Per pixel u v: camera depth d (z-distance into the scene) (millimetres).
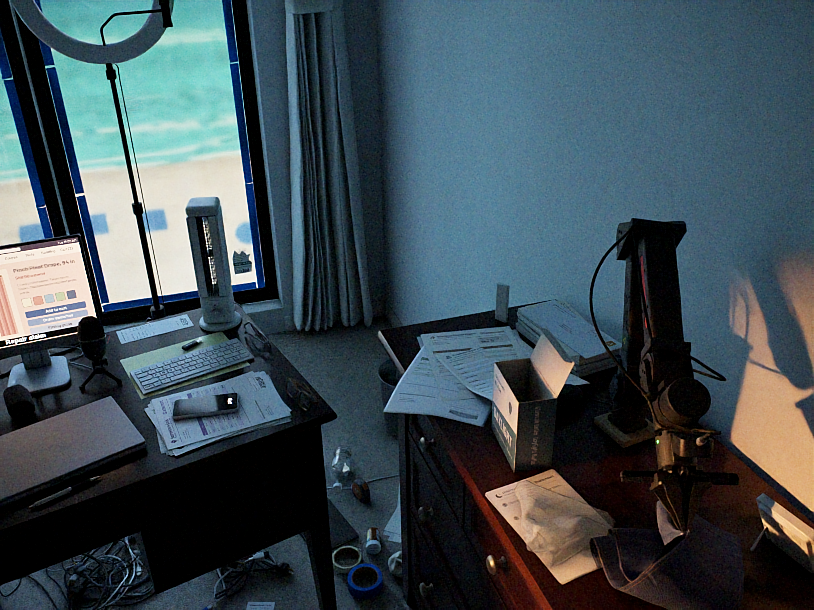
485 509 1245
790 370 1211
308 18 2906
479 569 1457
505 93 2044
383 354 3384
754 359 1286
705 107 1301
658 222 1207
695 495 1078
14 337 1775
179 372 1860
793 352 1198
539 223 1976
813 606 1044
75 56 2187
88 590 2210
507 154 2095
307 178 3168
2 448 1585
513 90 1995
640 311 1294
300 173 3138
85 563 2305
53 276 1759
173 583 1704
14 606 2163
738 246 1279
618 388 1329
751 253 1252
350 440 2825
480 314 1842
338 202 3269
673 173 1413
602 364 1597
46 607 2158
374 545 2294
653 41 1407
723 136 1270
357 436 2846
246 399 1758
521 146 2004
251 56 3077
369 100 3232
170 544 1658
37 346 1803
